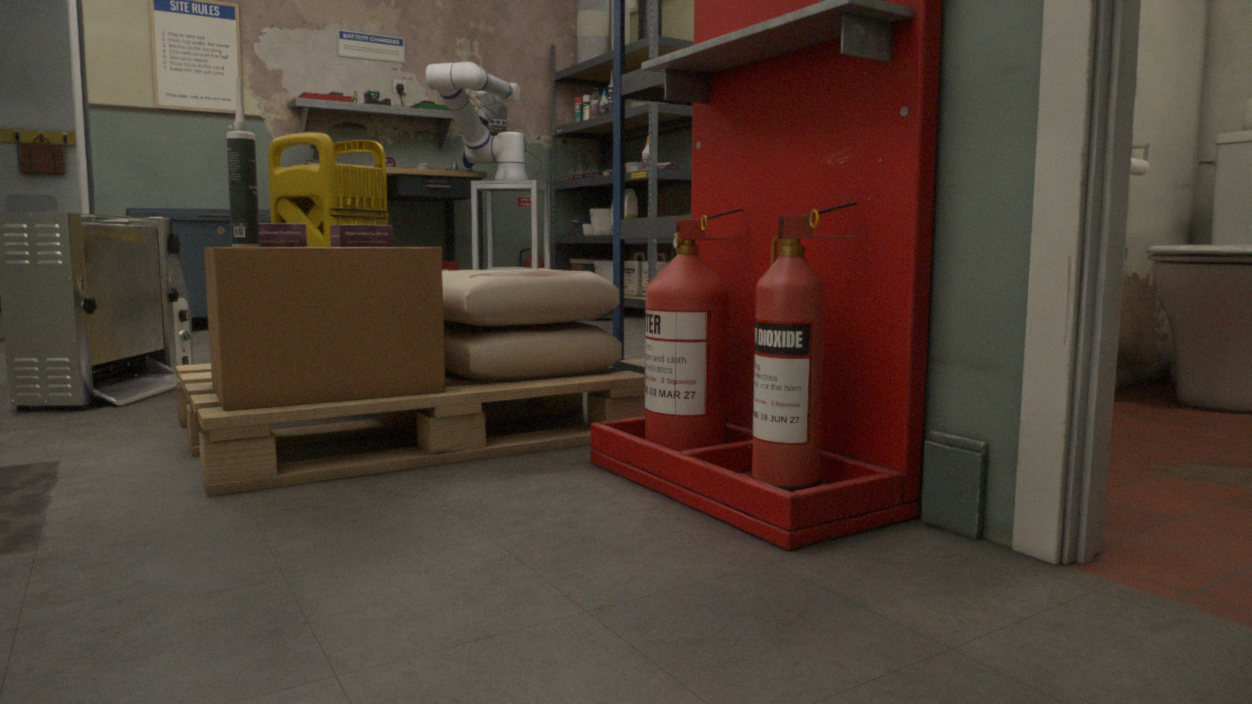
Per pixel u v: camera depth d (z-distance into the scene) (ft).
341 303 5.254
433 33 17.749
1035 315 3.840
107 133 14.822
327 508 4.647
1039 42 3.787
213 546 4.043
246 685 2.760
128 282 8.100
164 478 5.220
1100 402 3.771
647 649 3.033
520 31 18.785
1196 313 7.442
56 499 4.766
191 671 2.846
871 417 4.577
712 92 5.587
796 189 4.965
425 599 3.455
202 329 14.569
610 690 2.749
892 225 4.372
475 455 5.717
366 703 2.659
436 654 2.987
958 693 2.729
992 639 3.108
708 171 5.678
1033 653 2.997
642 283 17.284
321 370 5.236
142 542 4.087
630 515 4.554
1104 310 3.708
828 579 3.679
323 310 5.204
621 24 7.315
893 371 4.427
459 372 6.025
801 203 4.937
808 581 3.657
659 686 2.776
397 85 17.366
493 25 18.435
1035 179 3.798
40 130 18.683
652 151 15.865
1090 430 3.779
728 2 5.387
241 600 3.427
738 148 5.395
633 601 3.446
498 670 2.876
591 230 19.059
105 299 7.716
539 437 6.093
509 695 2.715
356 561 3.867
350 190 8.576
